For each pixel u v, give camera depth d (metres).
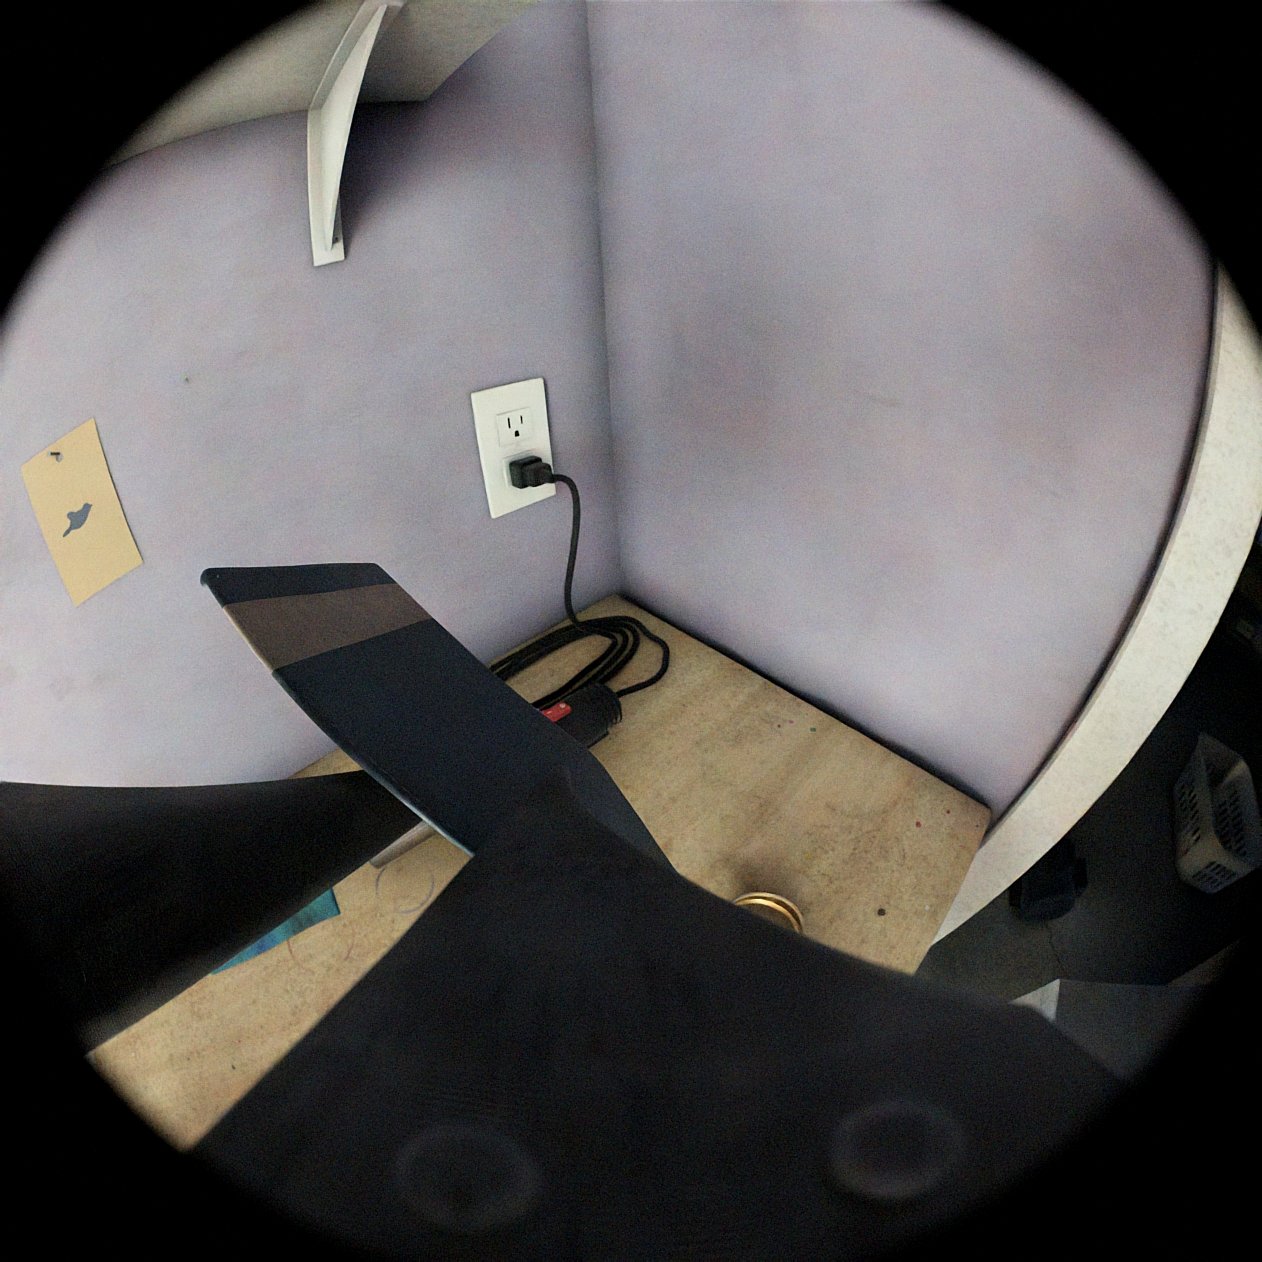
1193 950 0.439
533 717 0.137
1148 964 0.519
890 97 0.130
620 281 0.365
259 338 0.216
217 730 0.295
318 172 0.173
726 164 0.236
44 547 0.144
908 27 0.080
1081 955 0.669
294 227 0.190
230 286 0.182
